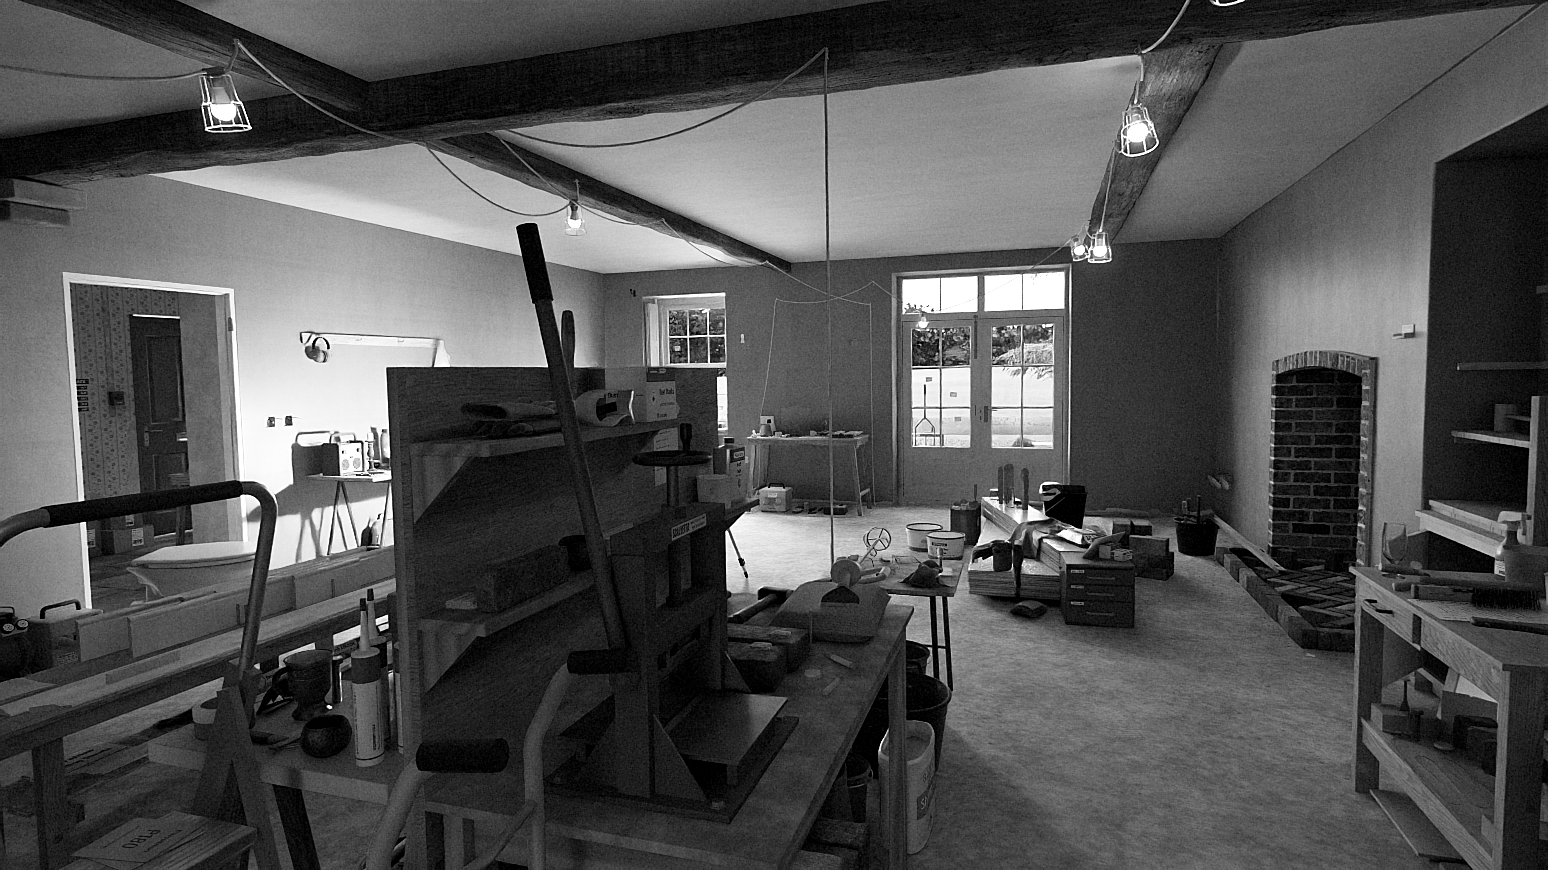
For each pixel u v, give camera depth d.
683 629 1.439
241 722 1.421
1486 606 2.339
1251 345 6.661
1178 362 8.021
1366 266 4.329
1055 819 2.717
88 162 3.946
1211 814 2.733
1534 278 3.514
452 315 7.362
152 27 2.580
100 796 2.964
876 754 2.976
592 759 1.354
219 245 5.266
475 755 0.805
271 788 3.003
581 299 9.436
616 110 3.188
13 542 4.216
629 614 1.296
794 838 1.223
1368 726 2.775
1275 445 5.921
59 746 2.463
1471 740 2.509
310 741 1.560
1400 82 3.588
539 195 5.568
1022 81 3.504
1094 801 2.826
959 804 2.820
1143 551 5.823
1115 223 6.361
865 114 3.921
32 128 3.941
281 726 1.726
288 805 1.898
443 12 2.758
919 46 2.711
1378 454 4.162
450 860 1.346
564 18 2.818
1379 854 2.496
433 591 1.352
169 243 4.964
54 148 3.987
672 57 2.974
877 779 2.996
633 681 1.268
